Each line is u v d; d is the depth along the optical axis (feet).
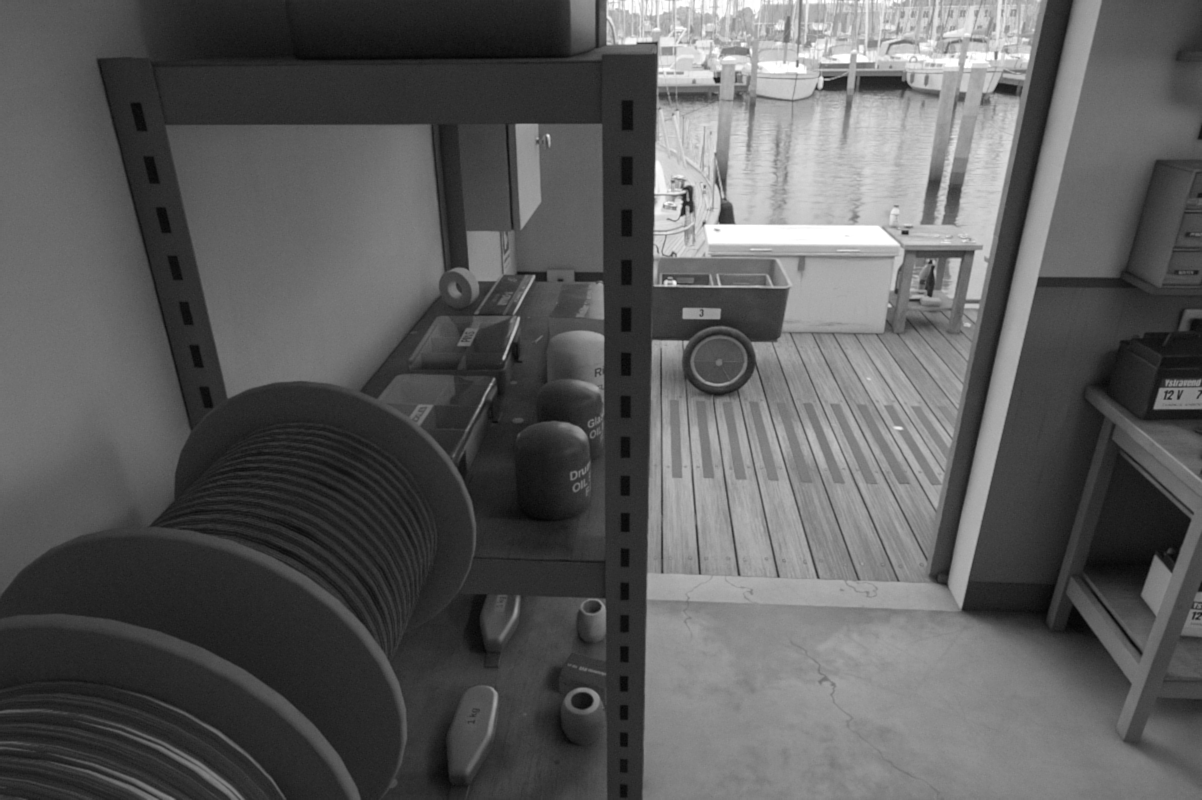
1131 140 6.708
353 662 1.369
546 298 4.726
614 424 2.155
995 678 7.916
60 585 1.342
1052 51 6.942
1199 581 6.424
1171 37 6.367
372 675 1.379
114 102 1.886
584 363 3.104
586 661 3.758
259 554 1.305
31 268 1.670
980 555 8.543
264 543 1.461
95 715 1.082
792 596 9.100
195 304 2.092
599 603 4.032
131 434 2.003
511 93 1.823
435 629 4.123
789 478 11.559
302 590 1.309
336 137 3.244
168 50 2.121
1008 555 8.518
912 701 7.655
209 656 1.113
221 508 1.522
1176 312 7.291
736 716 7.507
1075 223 7.025
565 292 3.933
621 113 1.817
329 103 1.860
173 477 2.183
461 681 3.790
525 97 1.824
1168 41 6.380
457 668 3.868
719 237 16.772
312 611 1.327
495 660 3.899
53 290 1.732
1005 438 7.944
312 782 1.185
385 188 3.844
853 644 8.374
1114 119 6.649
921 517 10.553
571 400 2.805
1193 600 6.505
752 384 14.587
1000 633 8.506
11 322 1.621
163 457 2.136
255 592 1.318
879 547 9.946
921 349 16.108
